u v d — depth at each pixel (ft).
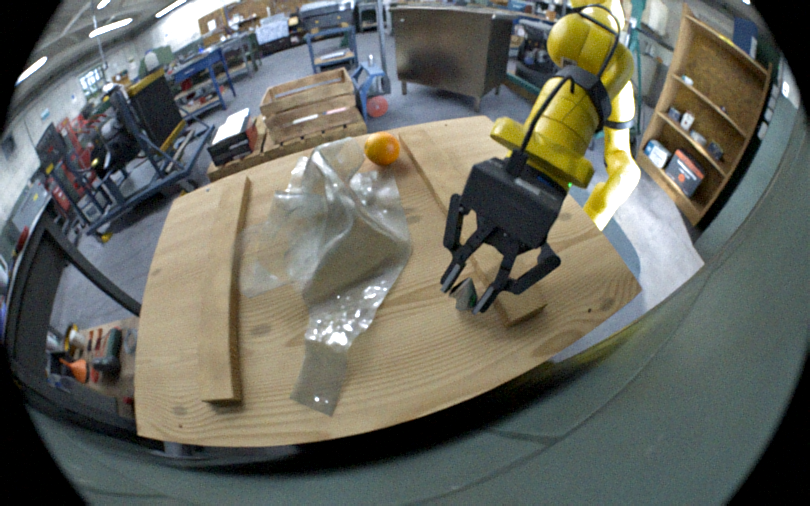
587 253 1.147
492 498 0.238
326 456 1.369
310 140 5.106
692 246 3.334
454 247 0.905
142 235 4.149
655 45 7.224
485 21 4.324
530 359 0.863
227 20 13.594
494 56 5.345
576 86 0.597
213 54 7.080
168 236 1.345
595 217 2.072
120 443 0.676
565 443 0.319
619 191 1.745
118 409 1.119
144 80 2.950
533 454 0.360
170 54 9.726
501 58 5.809
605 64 0.523
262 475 0.722
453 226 0.886
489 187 0.542
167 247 1.281
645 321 0.995
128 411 1.165
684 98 3.311
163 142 4.073
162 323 0.947
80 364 1.148
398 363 0.893
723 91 1.919
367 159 1.679
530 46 6.612
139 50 10.361
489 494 0.256
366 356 0.912
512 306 0.937
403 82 6.902
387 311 1.027
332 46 14.758
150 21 8.949
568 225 1.268
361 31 17.989
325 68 10.001
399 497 0.358
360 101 5.395
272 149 4.911
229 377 0.765
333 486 0.526
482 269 1.051
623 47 0.497
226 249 1.162
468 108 6.528
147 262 3.641
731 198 2.090
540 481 0.226
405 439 1.488
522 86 6.771
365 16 18.454
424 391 0.823
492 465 0.394
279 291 1.091
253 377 0.838
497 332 0.946
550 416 0.576
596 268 1.088
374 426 0.745
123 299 1.584
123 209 3.960
